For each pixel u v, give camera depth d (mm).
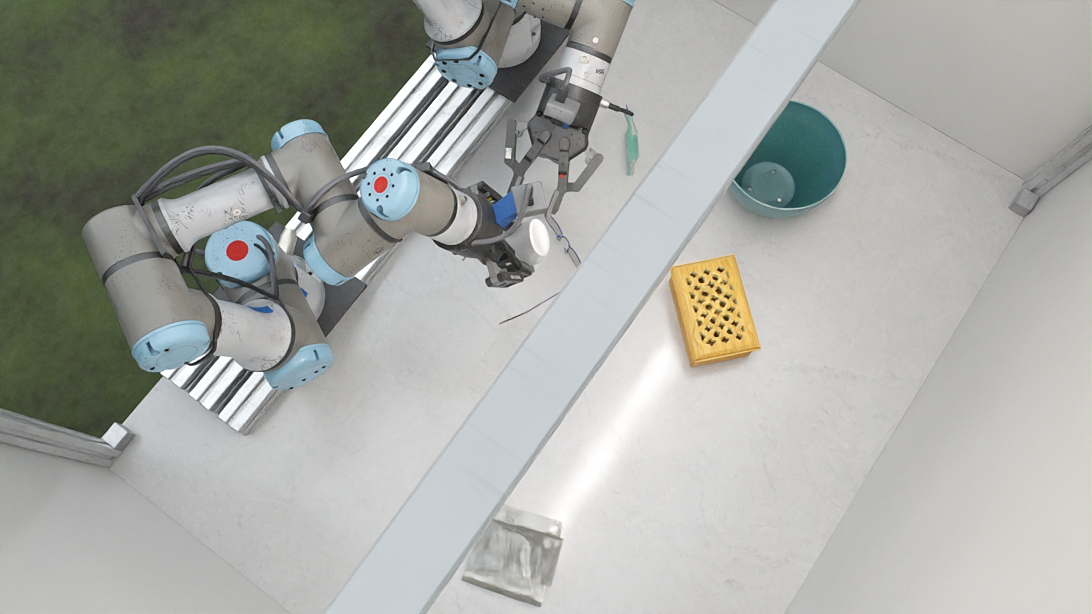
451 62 1259
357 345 1369
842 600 1059
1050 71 1230
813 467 1311
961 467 972
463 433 406
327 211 956
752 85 456
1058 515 708
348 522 1294
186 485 1311
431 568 390
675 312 1381
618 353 1363
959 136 1446
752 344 1299
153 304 902
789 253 1407
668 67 1503
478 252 1048
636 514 1294
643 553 1278
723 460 1315
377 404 1343
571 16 1105
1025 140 1365
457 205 983
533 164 1454
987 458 919
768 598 1259
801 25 466
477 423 408
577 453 1320
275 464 1319
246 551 1284
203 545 1276
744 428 1328
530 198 1002
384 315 1383
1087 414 773
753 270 1399
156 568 1017
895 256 1404
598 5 1100
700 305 1317
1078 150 1276
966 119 1405
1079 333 904
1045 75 1241
